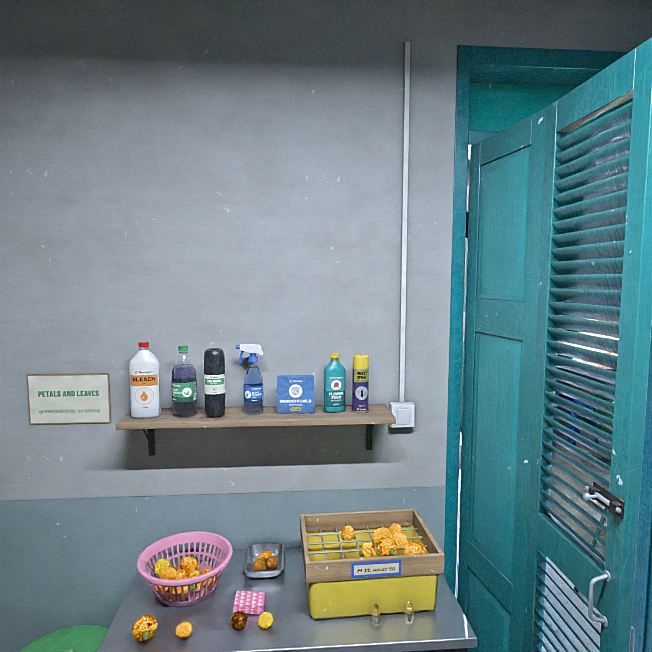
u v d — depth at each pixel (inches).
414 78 68.89
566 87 76.68
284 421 64.66
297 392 67.80
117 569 72.39
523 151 58.81
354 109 68.66
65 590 72.08
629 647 43.39
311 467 73.32
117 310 68.81
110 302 68.63
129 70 65.83
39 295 67.78
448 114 69.76
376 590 58.42
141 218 67.84
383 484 74.48
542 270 55.38
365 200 70.03
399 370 72.77
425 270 71.73
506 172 61.92
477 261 69.25
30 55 64.68
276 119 67.96
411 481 74.79
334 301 71.12
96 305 68.52
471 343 71.00
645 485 81.27
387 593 58.64
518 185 59.59
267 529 73.61
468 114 69.83
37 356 68.57
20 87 64.97
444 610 60.13
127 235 67.92
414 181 70.32
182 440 71.37
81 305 68.36
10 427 69.24
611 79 43.39
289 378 67.55
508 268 61.95
